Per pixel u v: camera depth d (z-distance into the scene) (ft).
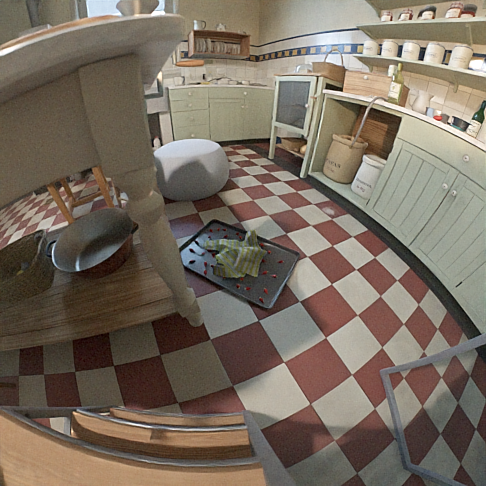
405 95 2.205
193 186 3.751
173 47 0.351
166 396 1.491
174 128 6.011
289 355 1.895
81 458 0.213
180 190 3.780
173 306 1.711
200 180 3.713
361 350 1.834
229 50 5.405
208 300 2.453
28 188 0.490
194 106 5.660
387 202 2.976
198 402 1.475
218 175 3.916
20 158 0.394
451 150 1.420
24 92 0.247
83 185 5.209
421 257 2.496
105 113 0.440
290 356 1.885
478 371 0.931
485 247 1.252
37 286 1.522
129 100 0.447
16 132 0.321
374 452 0.745
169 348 1.934
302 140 6.002
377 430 0.964
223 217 3.780
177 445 0.678
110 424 0.703
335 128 3.972
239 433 0.783
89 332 1.399
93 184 5.186
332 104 3.388
